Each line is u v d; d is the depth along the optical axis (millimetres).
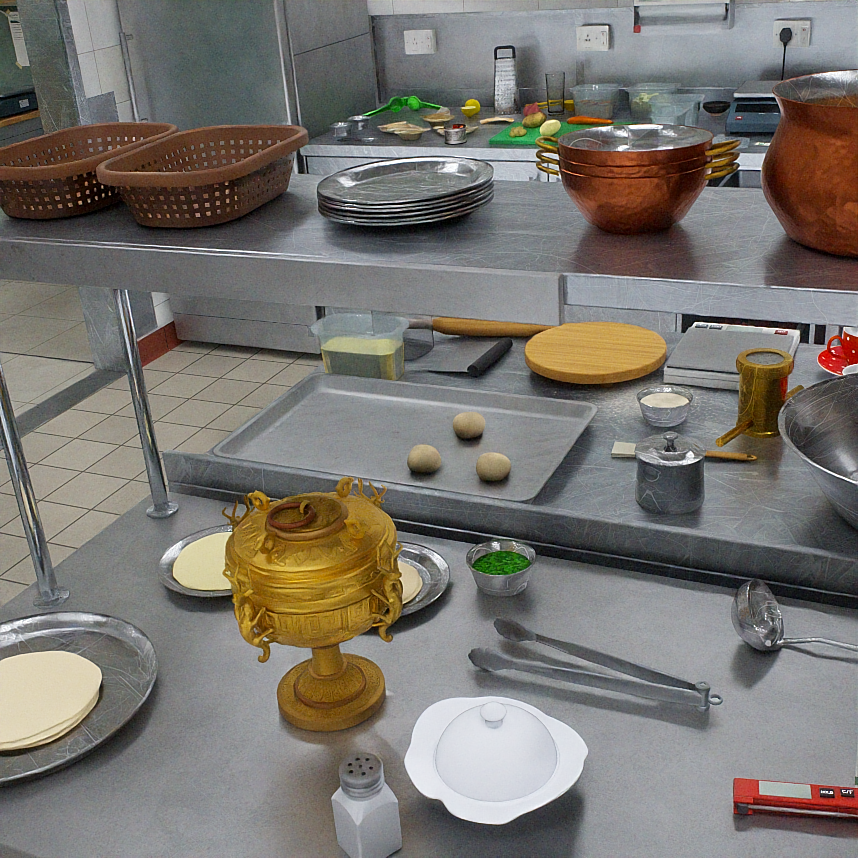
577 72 4280
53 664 1337
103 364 4550
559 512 1494
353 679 1249
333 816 1102
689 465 1536
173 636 1393
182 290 1126
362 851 1027
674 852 1030
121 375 4495
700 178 1010
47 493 3628
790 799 1053
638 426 1820
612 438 1788
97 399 4296
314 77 4162
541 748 1085
